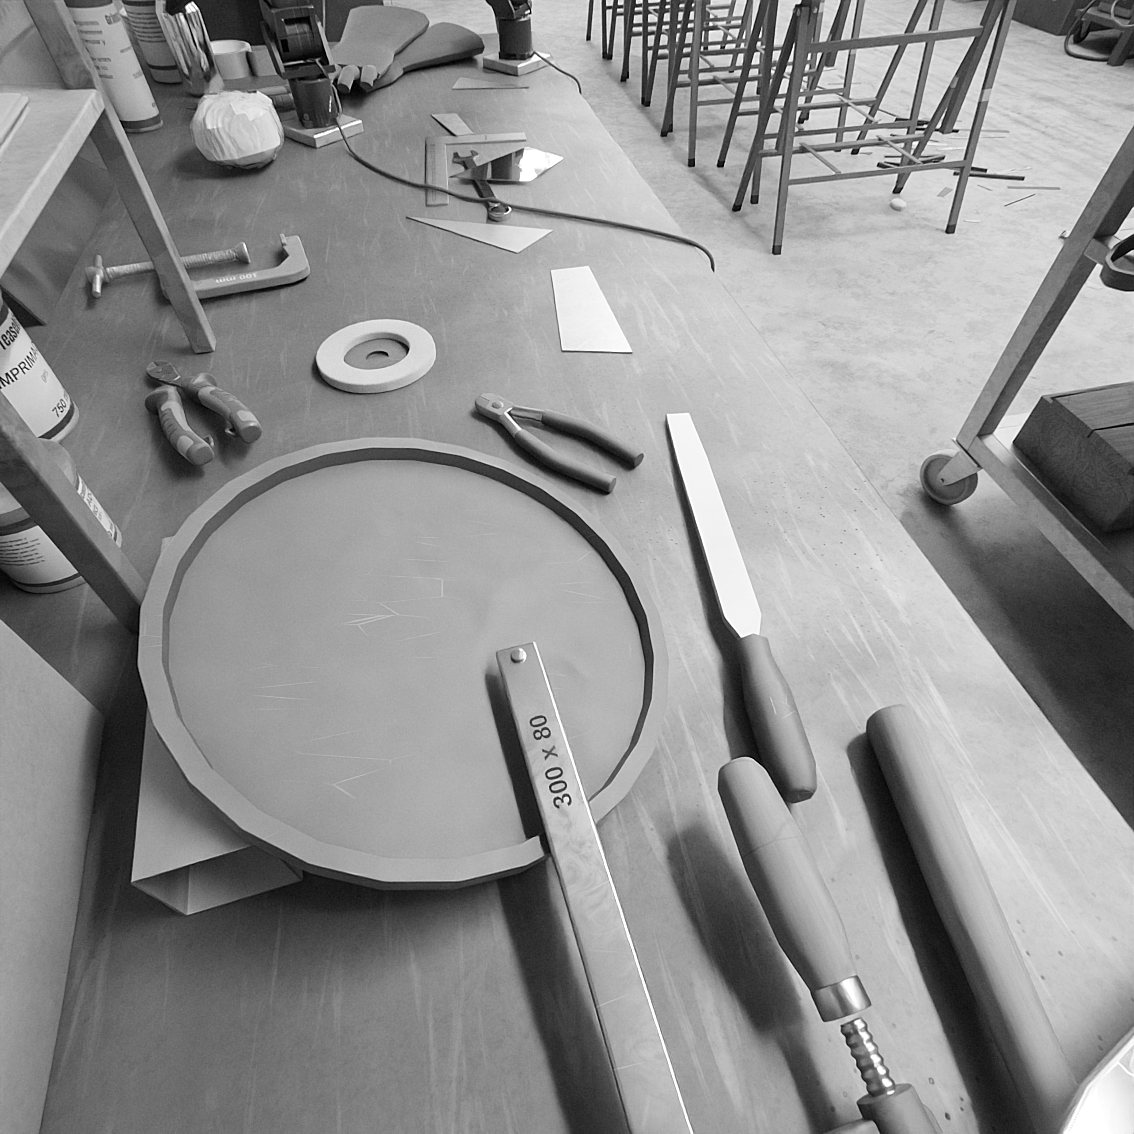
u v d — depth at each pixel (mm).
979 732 419
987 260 2696
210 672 353
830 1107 304
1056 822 384
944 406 2097
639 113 3827
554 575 464
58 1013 325
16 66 1011
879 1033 321
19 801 330
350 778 341
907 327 2387
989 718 425
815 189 3147
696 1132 298
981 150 3424
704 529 513
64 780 369
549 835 336
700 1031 321
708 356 681
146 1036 322
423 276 789
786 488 559
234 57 1251
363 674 378
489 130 1098
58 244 793
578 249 830
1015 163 3311
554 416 600
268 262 814
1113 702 1442
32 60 1059
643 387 648
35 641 465
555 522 495
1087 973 337
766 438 599
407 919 353
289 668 367
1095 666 1498
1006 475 1555
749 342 697
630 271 794
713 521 518
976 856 344
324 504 443
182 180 971
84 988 335
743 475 569
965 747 412
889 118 3738
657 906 356
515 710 372
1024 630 1561
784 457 583
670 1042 319
